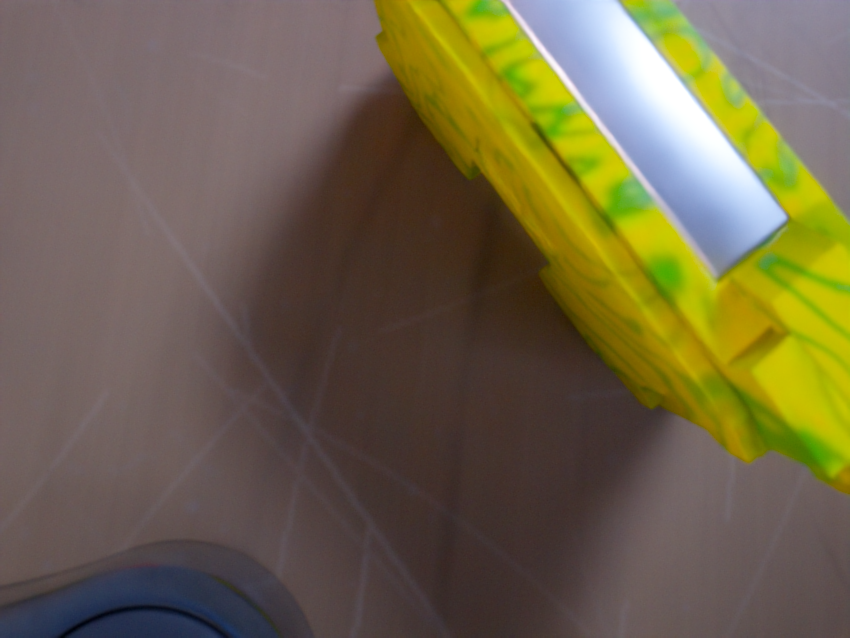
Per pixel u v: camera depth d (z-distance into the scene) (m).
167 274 0.135
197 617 0.115
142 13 0.144
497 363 0.137
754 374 0.067
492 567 0.130
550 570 0.131
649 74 0.078
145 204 0.137
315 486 0.130
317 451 0.132
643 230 0.075
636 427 0.137
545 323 0.139
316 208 0.140
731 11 0.154
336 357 0.135
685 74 0.079
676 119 0.077
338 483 0.131
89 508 0.127
